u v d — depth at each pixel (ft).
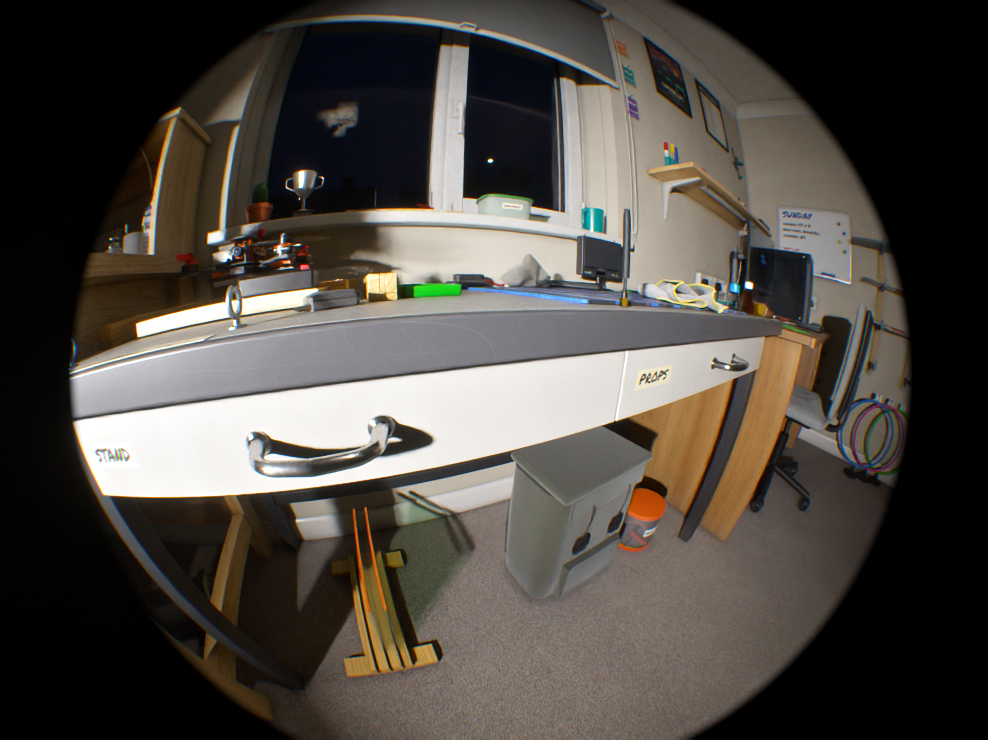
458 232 2.381
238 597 1.262
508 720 1.023
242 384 0.433
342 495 2.461
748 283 1.798
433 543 2.764
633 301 1.068
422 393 0.700
